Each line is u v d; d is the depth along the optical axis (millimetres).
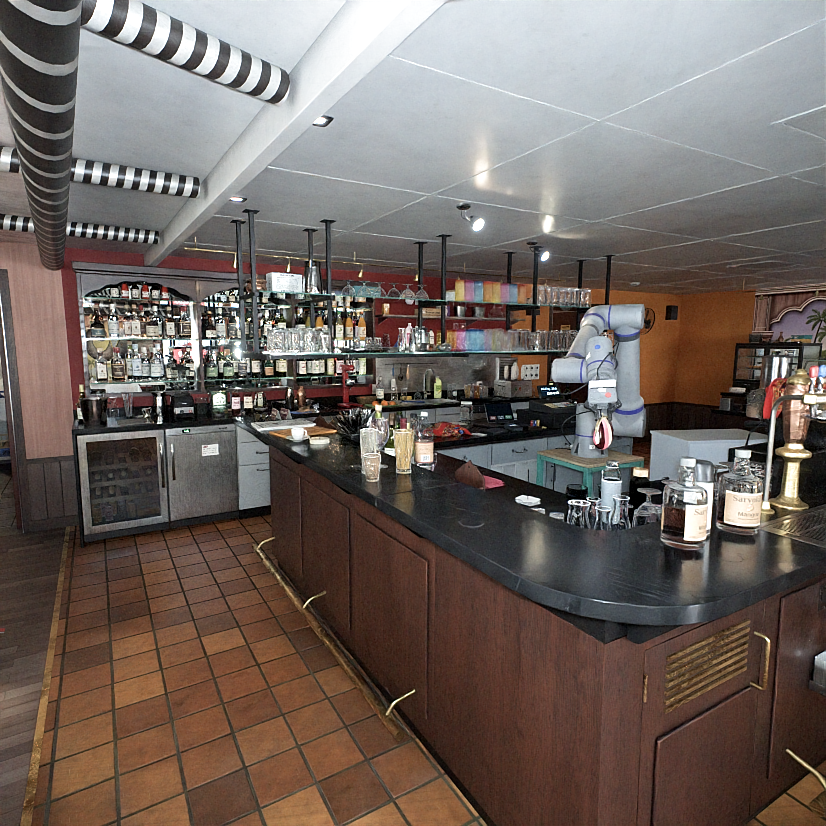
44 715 2290
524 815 1539
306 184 2544
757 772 1704
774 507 1629
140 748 2103
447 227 3480
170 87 1593
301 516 3119
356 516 2405
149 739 2148
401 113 1754
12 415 4297
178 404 4517
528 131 1902
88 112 1777
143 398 4756
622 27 1286
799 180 2495
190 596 3324
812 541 1357
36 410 4373
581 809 1346
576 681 1329
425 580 1912
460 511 1571
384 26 1059
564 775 1389
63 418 4472
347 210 3039
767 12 1239
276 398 5365
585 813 1335
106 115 1797
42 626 2992
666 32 1309
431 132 1910
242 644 2801
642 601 1034
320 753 2070
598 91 1606
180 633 2908
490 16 1240
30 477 4405
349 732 2180
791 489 1634
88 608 3187
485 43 1349
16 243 4191
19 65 1116
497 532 1399
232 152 2041
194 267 4845
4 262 4167
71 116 1423
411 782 1937
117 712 2303
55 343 4386
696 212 3100
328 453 2378
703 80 1547
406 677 2086
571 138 1969
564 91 1604
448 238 3848
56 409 4441
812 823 1805
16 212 3183
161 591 3391
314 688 2448
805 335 6784
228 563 3809
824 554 1274
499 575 1196
